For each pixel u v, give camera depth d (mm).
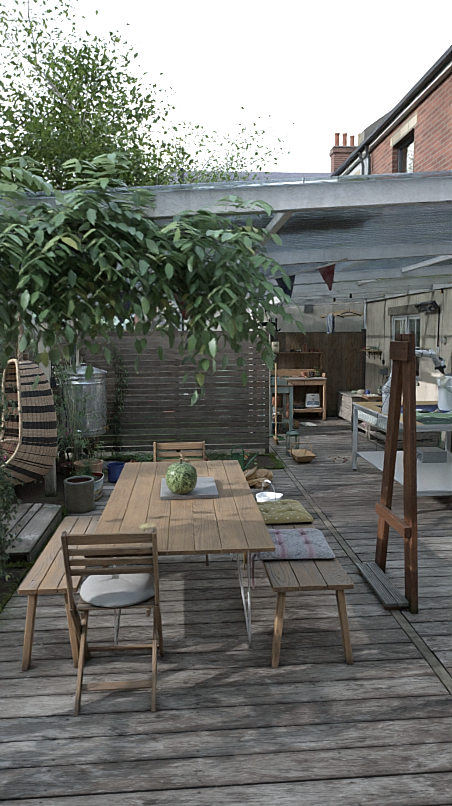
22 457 5407
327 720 2642
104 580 2899
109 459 8253
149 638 3371
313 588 3020
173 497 3563
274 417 9992
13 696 2840
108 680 2964
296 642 3313
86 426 7341
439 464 6726
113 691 2875
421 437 8683
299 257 4110
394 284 7664
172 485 3531
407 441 3651
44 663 3121
